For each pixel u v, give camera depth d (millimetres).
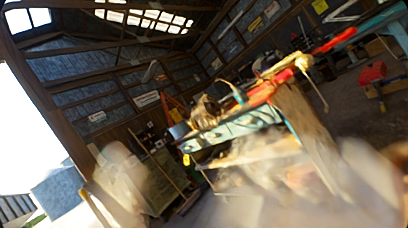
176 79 8141
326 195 85
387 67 2698
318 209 80
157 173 2548
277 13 6058
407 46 1414
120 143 5455
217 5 7050
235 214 85
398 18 1396
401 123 1452
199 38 8751
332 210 80
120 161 117
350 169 1333
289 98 1179
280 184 95
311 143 1121
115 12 5635
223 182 1963
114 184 106
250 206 87
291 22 5742
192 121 1710
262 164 104
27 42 5044
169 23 7000
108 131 5394
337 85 3335
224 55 8251
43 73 5099
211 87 6306
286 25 5874
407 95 1746
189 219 2080
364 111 1953
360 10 4443
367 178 83
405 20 1370
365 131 1632
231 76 7978
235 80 8274
